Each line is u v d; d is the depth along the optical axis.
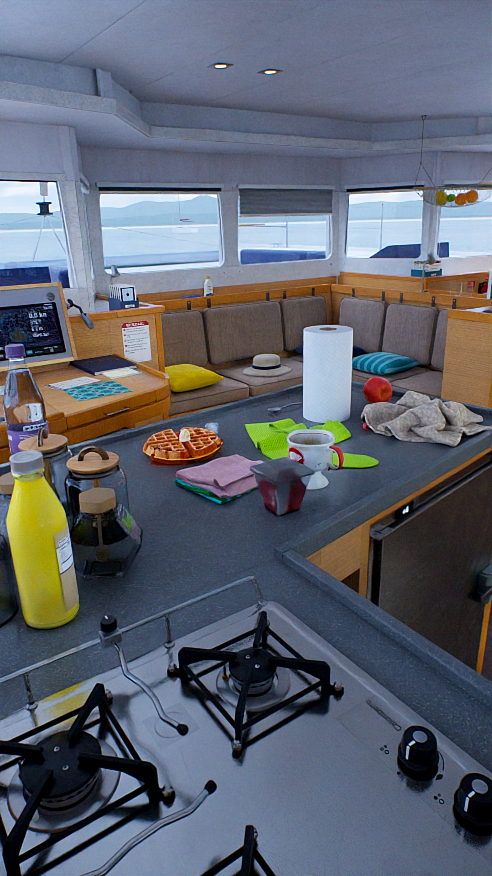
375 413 1.478
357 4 1.809
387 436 1.404
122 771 0.521
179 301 3.992
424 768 0.535
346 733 0.585
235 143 3.556
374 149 4.069
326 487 1.144
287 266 4.599
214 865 0.467
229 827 0.496
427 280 4.182
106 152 3.598
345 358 1.464
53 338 2.667
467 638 1.571
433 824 0.494
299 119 3.731
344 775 0.541
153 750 0.572
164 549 0.941
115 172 3.661
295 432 1.171
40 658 0.709
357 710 0.612
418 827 0.492
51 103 2.274
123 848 0.433
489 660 1.982
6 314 2.557
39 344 2.634
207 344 4.120
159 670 0.675
